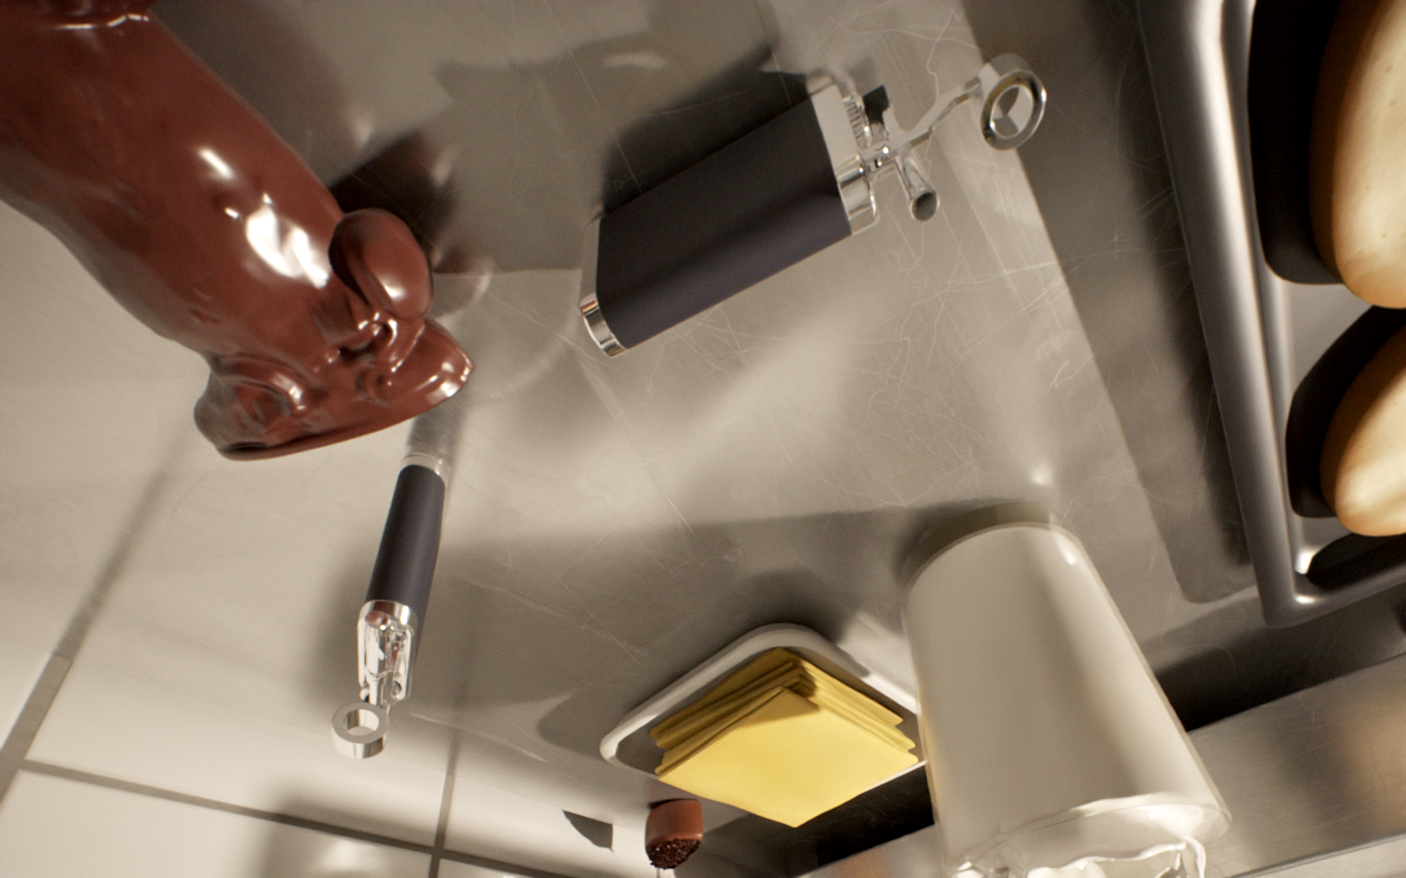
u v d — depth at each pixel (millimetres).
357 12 122
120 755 264
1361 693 335
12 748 242
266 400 143
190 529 210
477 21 125
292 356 137
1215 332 175
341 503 209
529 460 204
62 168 108
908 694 329
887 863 458
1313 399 219
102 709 265
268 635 253
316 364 140
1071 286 181
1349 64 137
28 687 250
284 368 139
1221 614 320
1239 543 278
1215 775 360
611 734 311
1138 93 147
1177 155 140
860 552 255
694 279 131
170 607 235
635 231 140
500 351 176
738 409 199
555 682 300
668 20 128
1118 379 206
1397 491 242
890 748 327
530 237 155
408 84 131
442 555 231
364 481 203
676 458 210
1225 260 160
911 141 120
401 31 125
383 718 162
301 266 128
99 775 258
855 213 124
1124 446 228
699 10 128
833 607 280
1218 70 129
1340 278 174
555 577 246
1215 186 146
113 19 104
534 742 340
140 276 119
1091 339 194
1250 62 142
